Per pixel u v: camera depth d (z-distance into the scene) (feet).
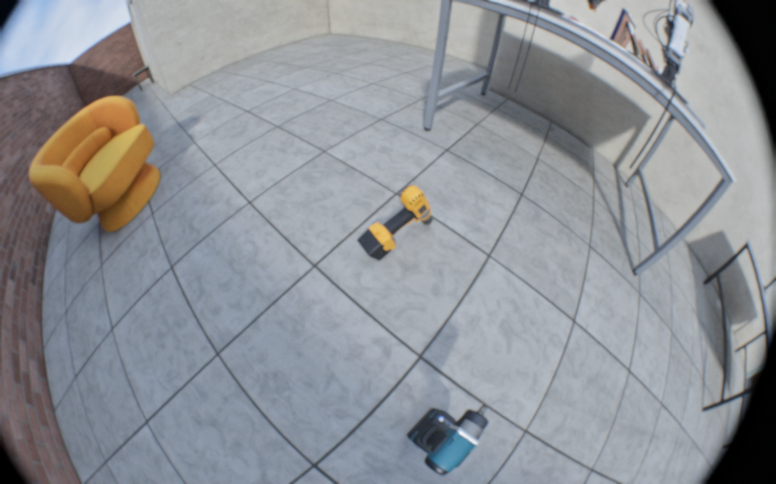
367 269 2.687
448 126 4.425
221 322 2.296
